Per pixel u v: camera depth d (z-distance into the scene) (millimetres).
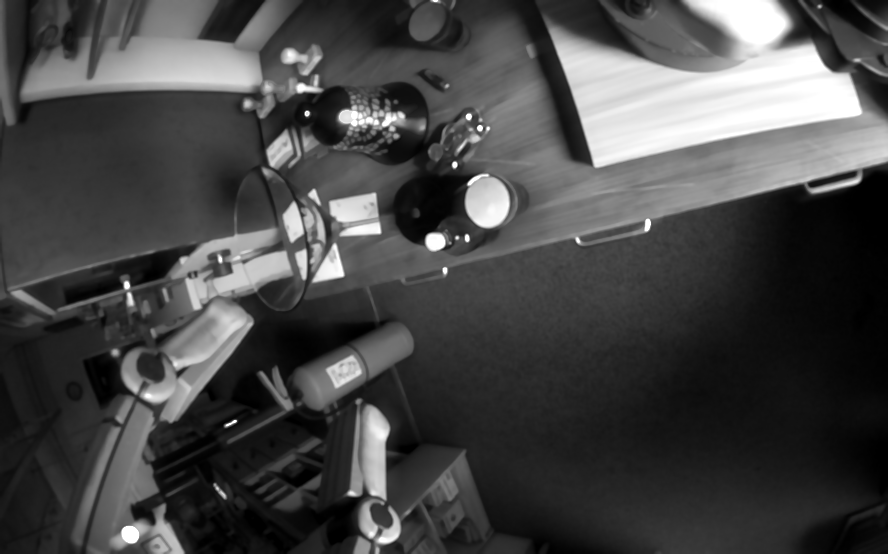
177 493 1190
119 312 3137
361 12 414
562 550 1526
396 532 63
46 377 3262
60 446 3087
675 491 1122
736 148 229
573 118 308
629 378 1184
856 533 420
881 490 419
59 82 250
